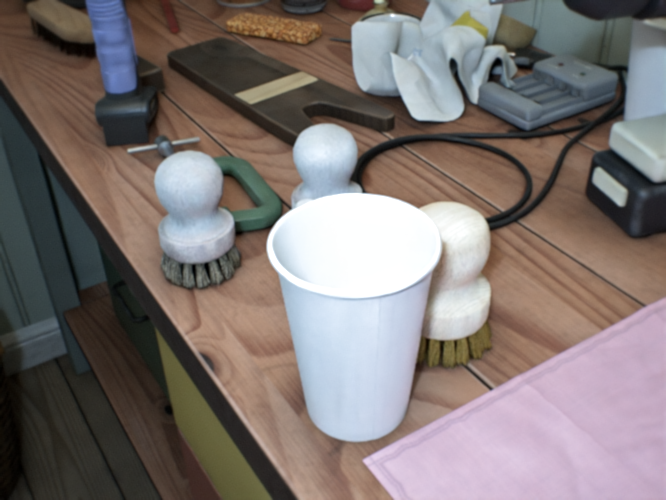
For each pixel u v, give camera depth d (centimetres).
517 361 49.2
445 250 44.5
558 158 69.2
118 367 146.4
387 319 38.0
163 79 84.0
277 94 79.3
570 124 75.6
